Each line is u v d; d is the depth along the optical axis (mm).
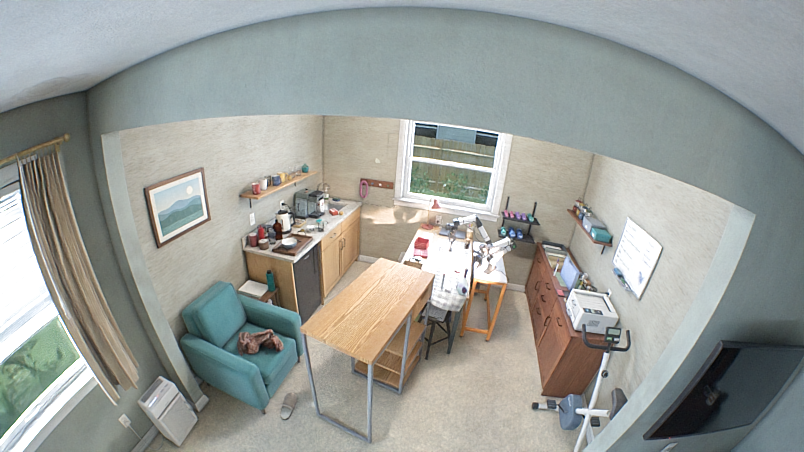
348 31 579
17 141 505
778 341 530
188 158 1778
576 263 3199
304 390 2325
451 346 2835
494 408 2299
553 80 527
